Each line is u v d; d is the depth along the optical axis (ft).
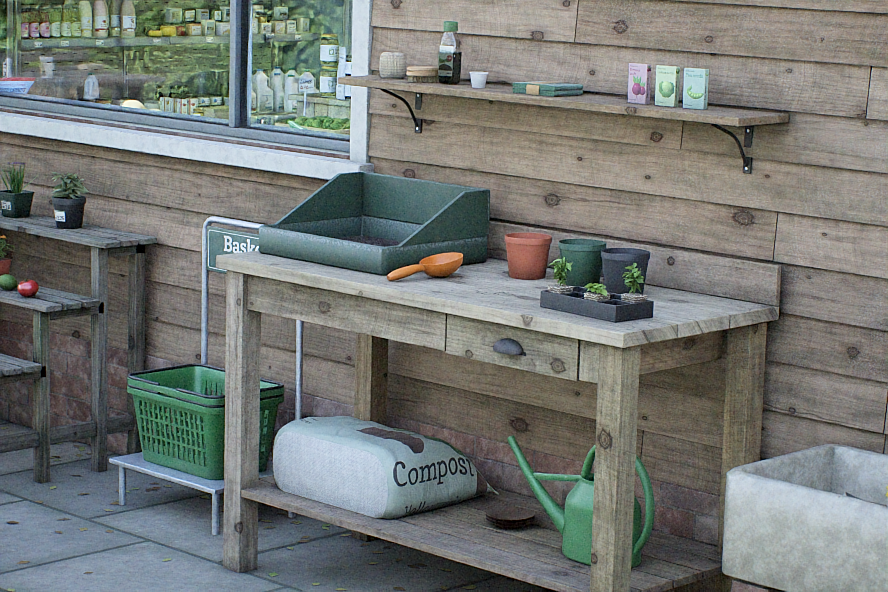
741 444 18.578
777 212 18.586
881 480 17.721
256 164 22.711
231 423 20.561
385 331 19.110
